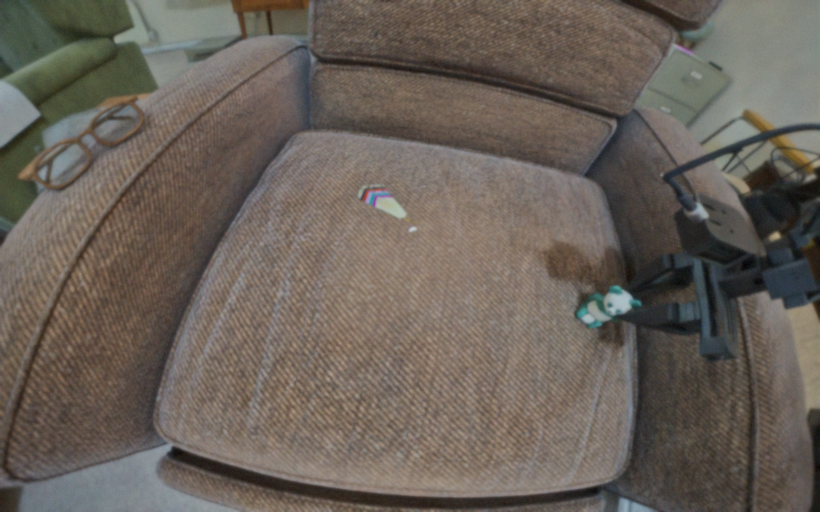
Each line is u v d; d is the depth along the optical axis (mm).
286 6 1141
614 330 293
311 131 425
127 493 351
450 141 471
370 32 308
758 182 618
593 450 217
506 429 226
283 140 427
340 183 355
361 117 444
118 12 384
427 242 319
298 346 248
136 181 193
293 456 197
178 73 1373
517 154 475
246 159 342
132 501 342
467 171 390
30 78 285
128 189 187
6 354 90
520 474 203
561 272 320
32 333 109
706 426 168
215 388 215
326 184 352
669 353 256
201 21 1442
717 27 898
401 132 463
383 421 221
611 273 336
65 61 341
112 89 529
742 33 755
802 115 599
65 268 138
